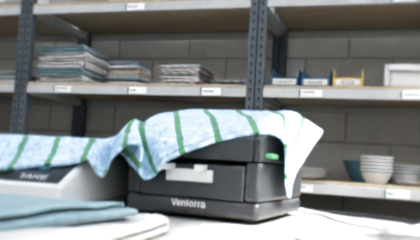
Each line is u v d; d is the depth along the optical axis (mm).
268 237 590
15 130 2686
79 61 2651
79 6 2641
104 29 3129
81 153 739
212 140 709
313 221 801
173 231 594
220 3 2428
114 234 435
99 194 792
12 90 2713
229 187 706
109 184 826
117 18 2866
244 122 744
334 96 2246
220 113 857
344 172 2807
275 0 2354
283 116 787
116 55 3254
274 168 750
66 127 3311
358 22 2674
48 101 3321
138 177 762
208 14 2687
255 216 691
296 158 816
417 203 2691
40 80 2703
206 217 768
